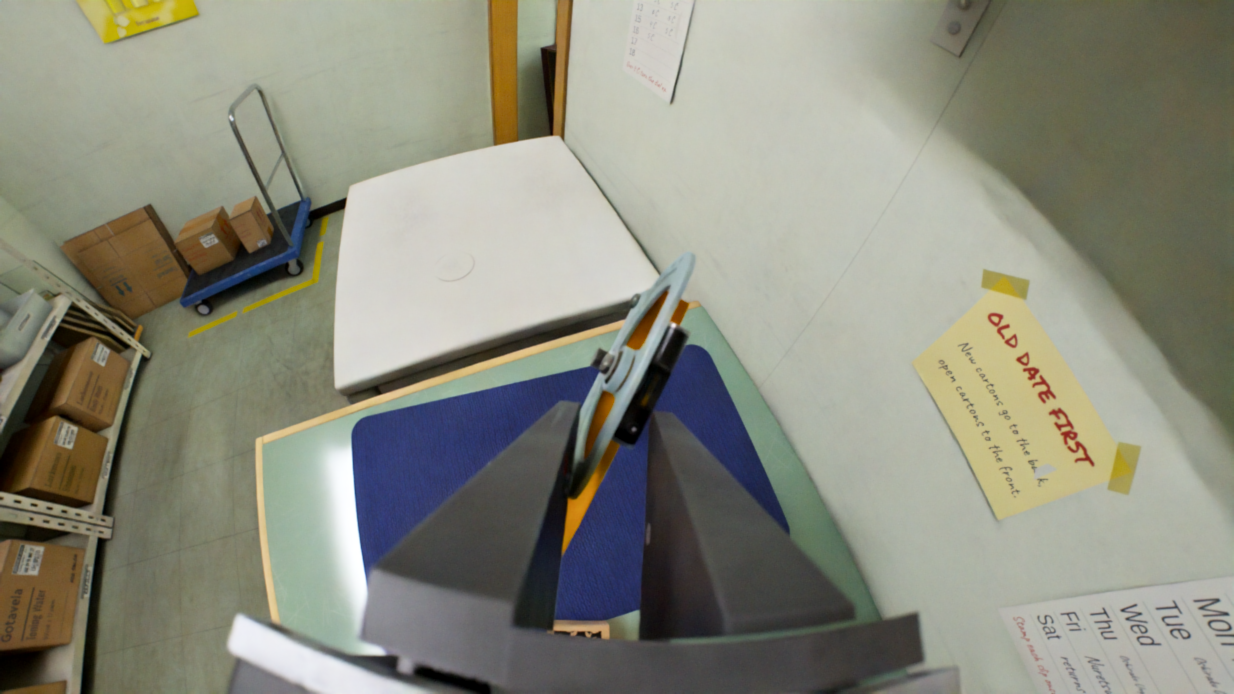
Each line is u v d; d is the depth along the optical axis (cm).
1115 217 9.7
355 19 100.5
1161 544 9.1
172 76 72.5
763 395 46.9
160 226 105.4
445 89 150.1
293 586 26.3
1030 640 16.1
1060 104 10.2
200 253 110.8
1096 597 12.1
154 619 59.9
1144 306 9.4
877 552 33.2
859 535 35.5
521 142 70.3
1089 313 12.3
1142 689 8.7
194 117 88.9
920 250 22.6
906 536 29.2
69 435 61.0
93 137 65.5
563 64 66.8
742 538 5.8
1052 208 12.7
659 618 7.4
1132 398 10.6
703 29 32.6
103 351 81.2
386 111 143.8
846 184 26.7
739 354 49.3
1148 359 9.6
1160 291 8.6
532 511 6.0
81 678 41.6
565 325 49.6
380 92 134.2
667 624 6.6
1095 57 7.9
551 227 56.4
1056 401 15.0
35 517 43.7
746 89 31.8
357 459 34.4
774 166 33.2
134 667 50.1
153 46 61.3
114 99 63.2
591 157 72.5
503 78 143.0
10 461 45.2
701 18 31.9
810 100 26.0
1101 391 12.2
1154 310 9.0
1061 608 14.2
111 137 70.4
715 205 43.9
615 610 30.9
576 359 44.8
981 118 14.6
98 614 53.0
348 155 150.8
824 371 36.1
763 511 6.8
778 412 44.9
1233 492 6.3
